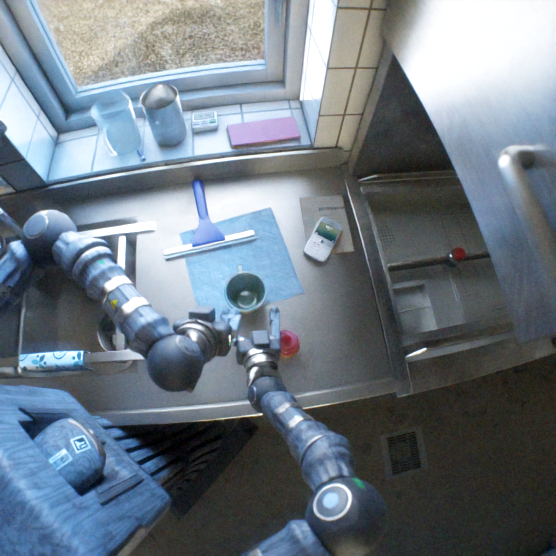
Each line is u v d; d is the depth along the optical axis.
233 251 0.912
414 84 0.532
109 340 1.133
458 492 1.347
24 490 0.299
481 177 0.409
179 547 1.278
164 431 0.970
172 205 0.970
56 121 0.944
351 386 0.766
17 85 0.752
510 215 0.364
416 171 1.019
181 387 0.397
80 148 0.963
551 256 0.263
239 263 0.899
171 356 0.391
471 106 0.399
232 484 1.401
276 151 0.952
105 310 0.449
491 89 0.353
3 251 0.750
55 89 0.876
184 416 0.739
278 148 0.948
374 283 0.879
